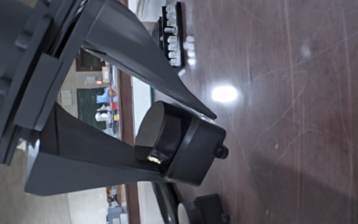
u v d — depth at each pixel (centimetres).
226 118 19.0
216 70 20.1
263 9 13.6
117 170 10.3
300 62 11.3
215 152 11.6
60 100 902.0
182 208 20.7
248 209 16.5
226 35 18.0
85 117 936.8
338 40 9.1
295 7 11.2
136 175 10.9
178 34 27.5
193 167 11.7
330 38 9.5
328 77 9.8
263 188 14.8
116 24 8.4
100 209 964.7
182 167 11.4
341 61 9.1
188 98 11.2
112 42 8.5
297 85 11.6
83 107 933.1
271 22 13.0
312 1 10.1
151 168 11.7
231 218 19.0
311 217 11.0
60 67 7.9
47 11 7.6
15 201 397.6
